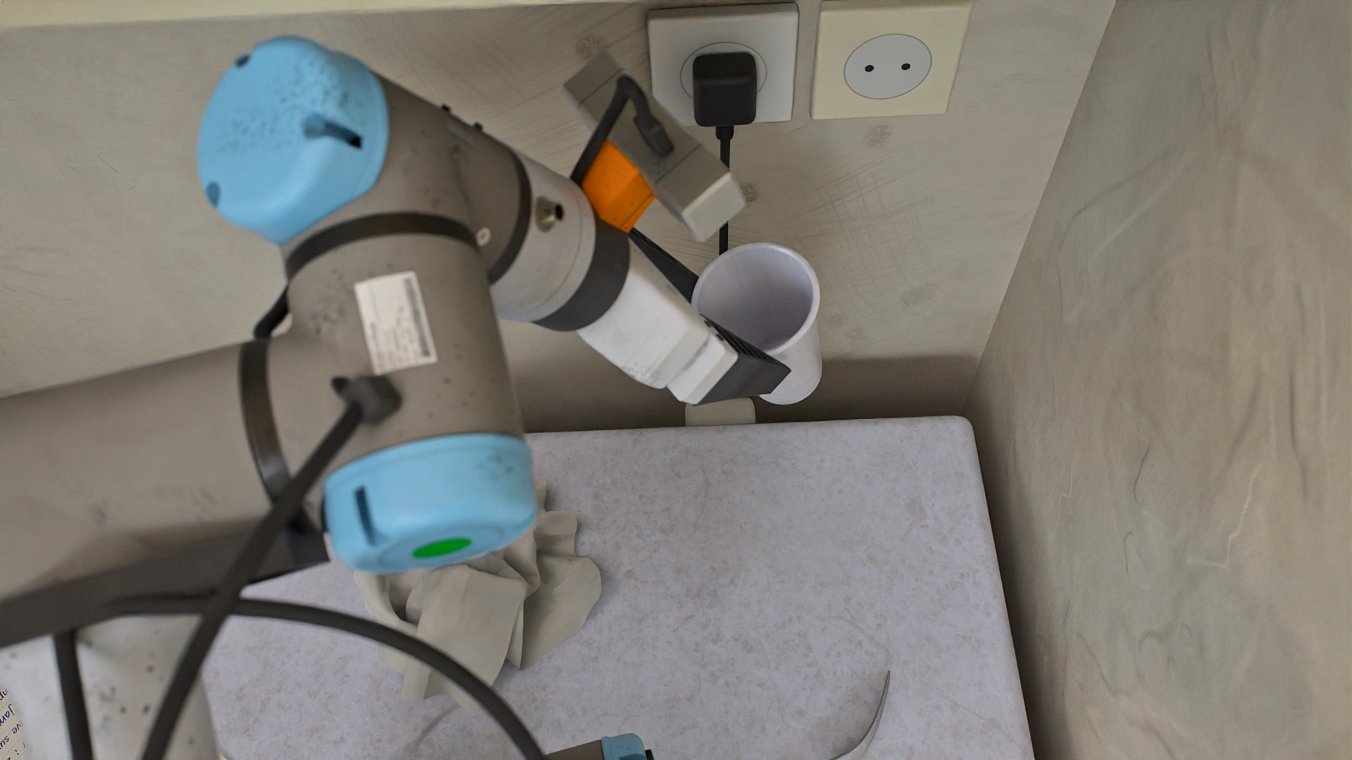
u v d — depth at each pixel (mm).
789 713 745
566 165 727
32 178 724
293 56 332
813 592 787
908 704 745
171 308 853
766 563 799
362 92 336
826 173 740
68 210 752
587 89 459
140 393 318
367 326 323
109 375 330
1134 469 625
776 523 815
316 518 326
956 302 875
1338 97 415
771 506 822
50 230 770
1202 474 541
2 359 909
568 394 982
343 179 332
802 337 593
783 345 580
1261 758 495
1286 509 465
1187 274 548
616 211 452
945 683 751
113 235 776
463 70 654
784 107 670
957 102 687
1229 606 519
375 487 309
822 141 714
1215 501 528
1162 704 600
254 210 331
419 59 646
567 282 432
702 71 621
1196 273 538
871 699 747
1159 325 583
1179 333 559
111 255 795
